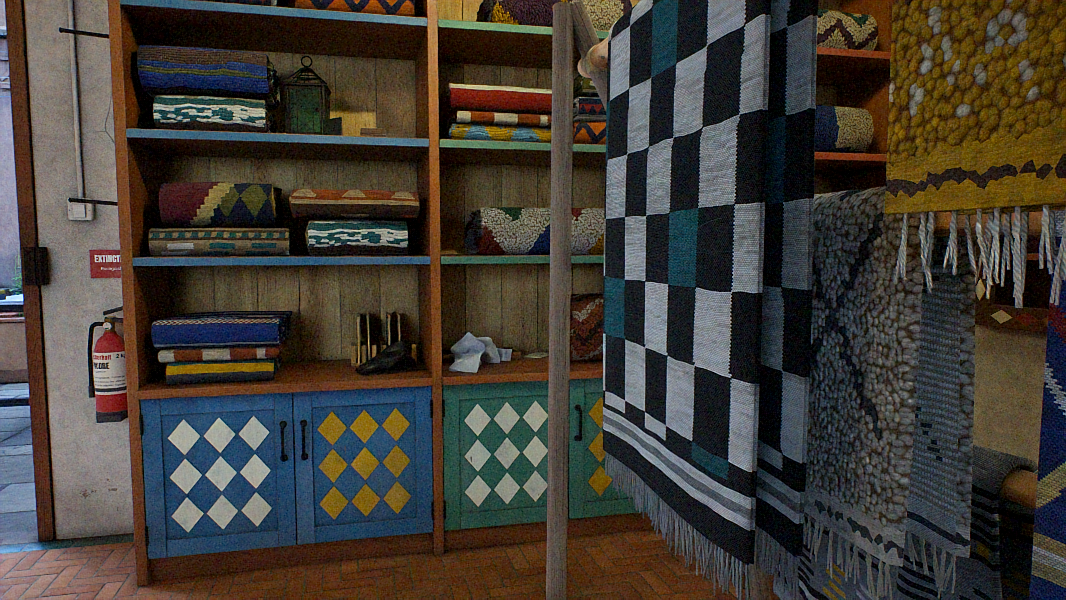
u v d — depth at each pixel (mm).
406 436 2413
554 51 1259
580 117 2528
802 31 737
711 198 811
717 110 797
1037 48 418
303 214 2319
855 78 3035
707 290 821
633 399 1063
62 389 2562
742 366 755
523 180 2878
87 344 2569
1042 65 415
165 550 2253
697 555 854
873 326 766
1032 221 614
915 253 716
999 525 878
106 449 2613
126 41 2151
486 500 2499
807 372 755
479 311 2880
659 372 958
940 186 490
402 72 2731
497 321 2901
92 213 2516
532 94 2447
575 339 2596
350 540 2421
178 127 2231
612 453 1147
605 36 2451
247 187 2293
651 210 980
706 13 820
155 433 2217
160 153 2504
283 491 2324
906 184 521
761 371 838
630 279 1064
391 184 2756
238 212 2279
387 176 2750
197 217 2264
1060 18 404
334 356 2759
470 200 2834
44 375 2548
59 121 2490
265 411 2297
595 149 2476
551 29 2405
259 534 2318
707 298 821
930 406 785
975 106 461
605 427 1173
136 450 2210
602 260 2516
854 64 2801
